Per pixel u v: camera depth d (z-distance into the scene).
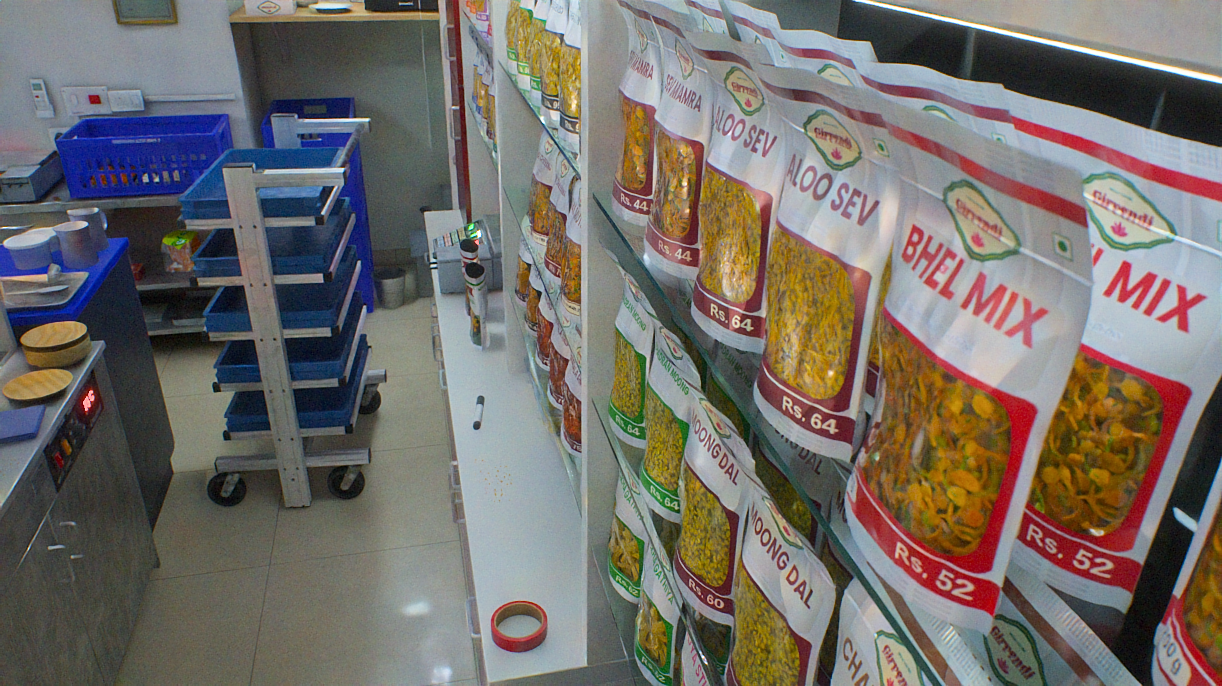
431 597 2.723
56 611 2.014
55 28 3.770
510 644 1.386
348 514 3.081
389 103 4.745
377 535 2.982
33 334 2.316
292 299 3.060
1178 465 0.389
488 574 1.551
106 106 3.929
